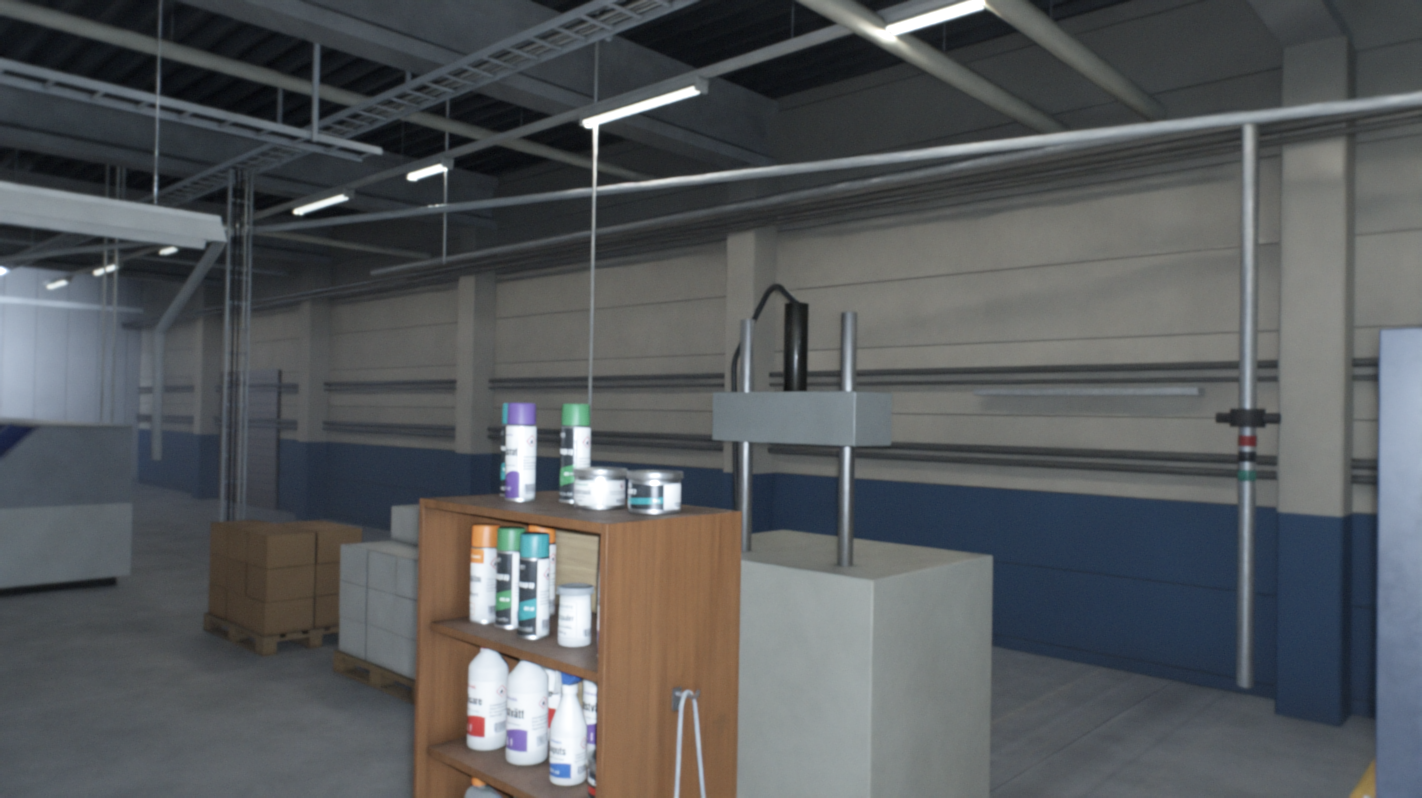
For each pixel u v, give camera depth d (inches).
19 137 348.36
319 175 435.18
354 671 260.47
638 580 67.00
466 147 331.75
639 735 67.13
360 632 255.76
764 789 139.37
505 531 79.72
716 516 72.98
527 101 293.73
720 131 354.30
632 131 322.87
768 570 139.79
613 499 74.60
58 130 360.89
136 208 151.86
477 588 81.47
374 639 250.83
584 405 80.10
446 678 82.67
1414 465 72.97
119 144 375.63
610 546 65.07
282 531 290.13
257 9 229.49
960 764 145.66
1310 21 225.42
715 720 72.99
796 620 136.07
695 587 71.29
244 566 289.54
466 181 488.99
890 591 130.82
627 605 66.24
